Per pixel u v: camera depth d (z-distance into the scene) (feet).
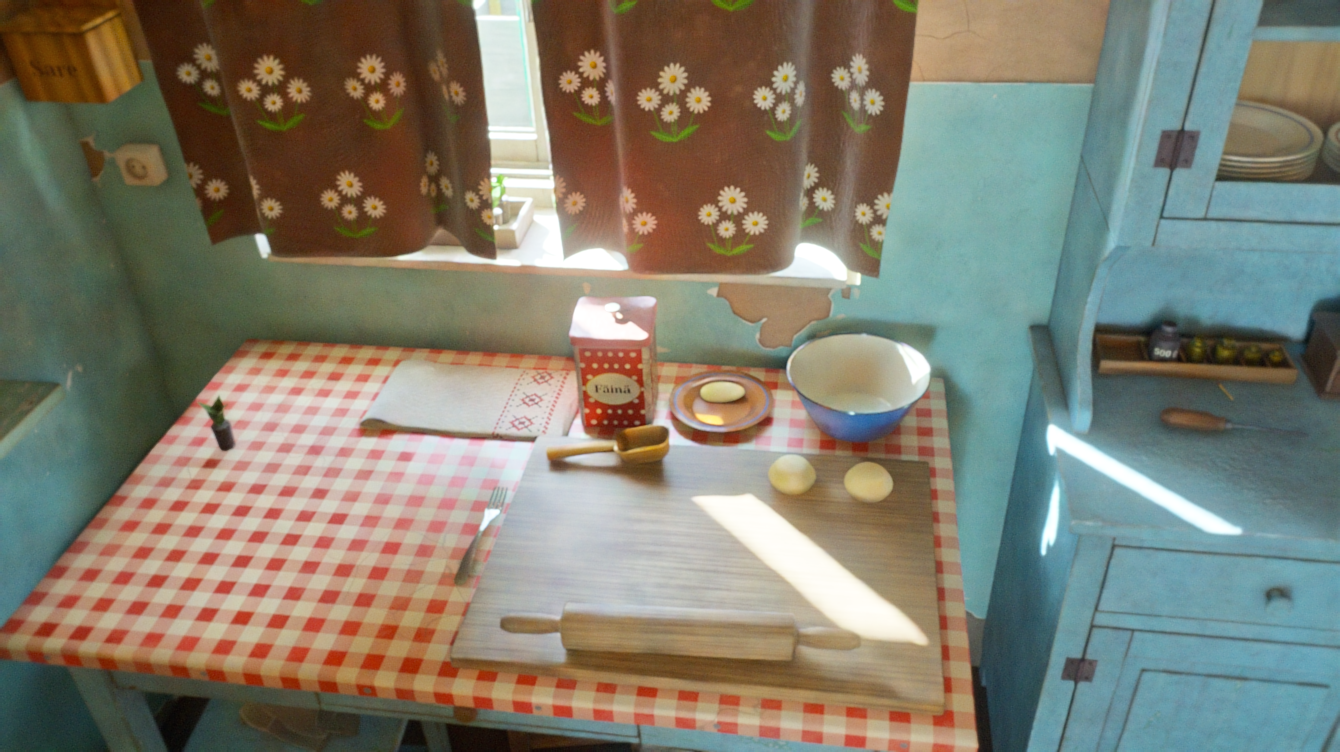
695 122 5.316
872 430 5.461
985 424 6.342
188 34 5.610
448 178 5.963
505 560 4.891
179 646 4.624
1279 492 4.761
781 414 5.825
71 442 6.241
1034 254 5.691
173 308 6.737
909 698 4.206
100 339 6.438
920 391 5.581
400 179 5.767
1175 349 5.476
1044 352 5.702
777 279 5.929
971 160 5.455
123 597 4.869
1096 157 5.012
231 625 4.712
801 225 5.852
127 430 6.738
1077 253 5.286
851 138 5.412
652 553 4.899
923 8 5.085
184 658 4.569
